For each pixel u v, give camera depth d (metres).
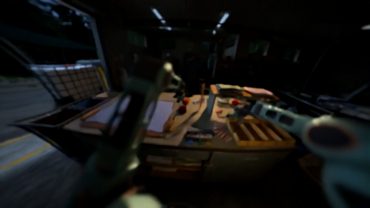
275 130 0.703
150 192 0.815
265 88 4.570
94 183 0.133
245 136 0.631
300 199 0.773
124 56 3.549
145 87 0.195
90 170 0.147
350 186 0.105
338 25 2.268
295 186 0.875
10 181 0.765
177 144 0.542
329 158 0.123
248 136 0.617
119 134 0.177
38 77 1.755
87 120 0.628
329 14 1.914
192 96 1.271
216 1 2.196
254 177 0.794
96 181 0.132
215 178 0.798
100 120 0.650
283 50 3.959
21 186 0.733
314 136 0.148
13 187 0.732
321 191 0.838
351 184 0.105
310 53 3.890
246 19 2.936
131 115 0.190
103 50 2.555
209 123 0.758
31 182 0.750
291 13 2.074
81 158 0.831
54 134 0.635
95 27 2.191
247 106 0.449
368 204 0.101
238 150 0.529
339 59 3.485
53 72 1.671
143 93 0.191
